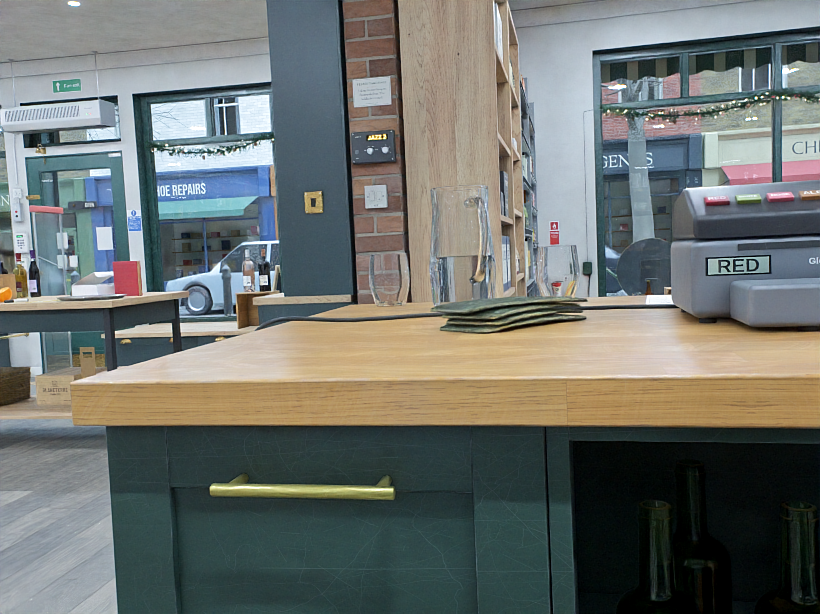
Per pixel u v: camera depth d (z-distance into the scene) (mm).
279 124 3074
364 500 670
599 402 585
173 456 695
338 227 3057
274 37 3050
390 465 655
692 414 572
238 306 6368
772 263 879
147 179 7258
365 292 3055
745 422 565
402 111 3050
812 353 648
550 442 625
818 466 1113
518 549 637
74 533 3065
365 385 622
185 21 6161
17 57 7047
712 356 655
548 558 634
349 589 679
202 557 706
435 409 612
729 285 890
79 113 6889
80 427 5060
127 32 6399
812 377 554
